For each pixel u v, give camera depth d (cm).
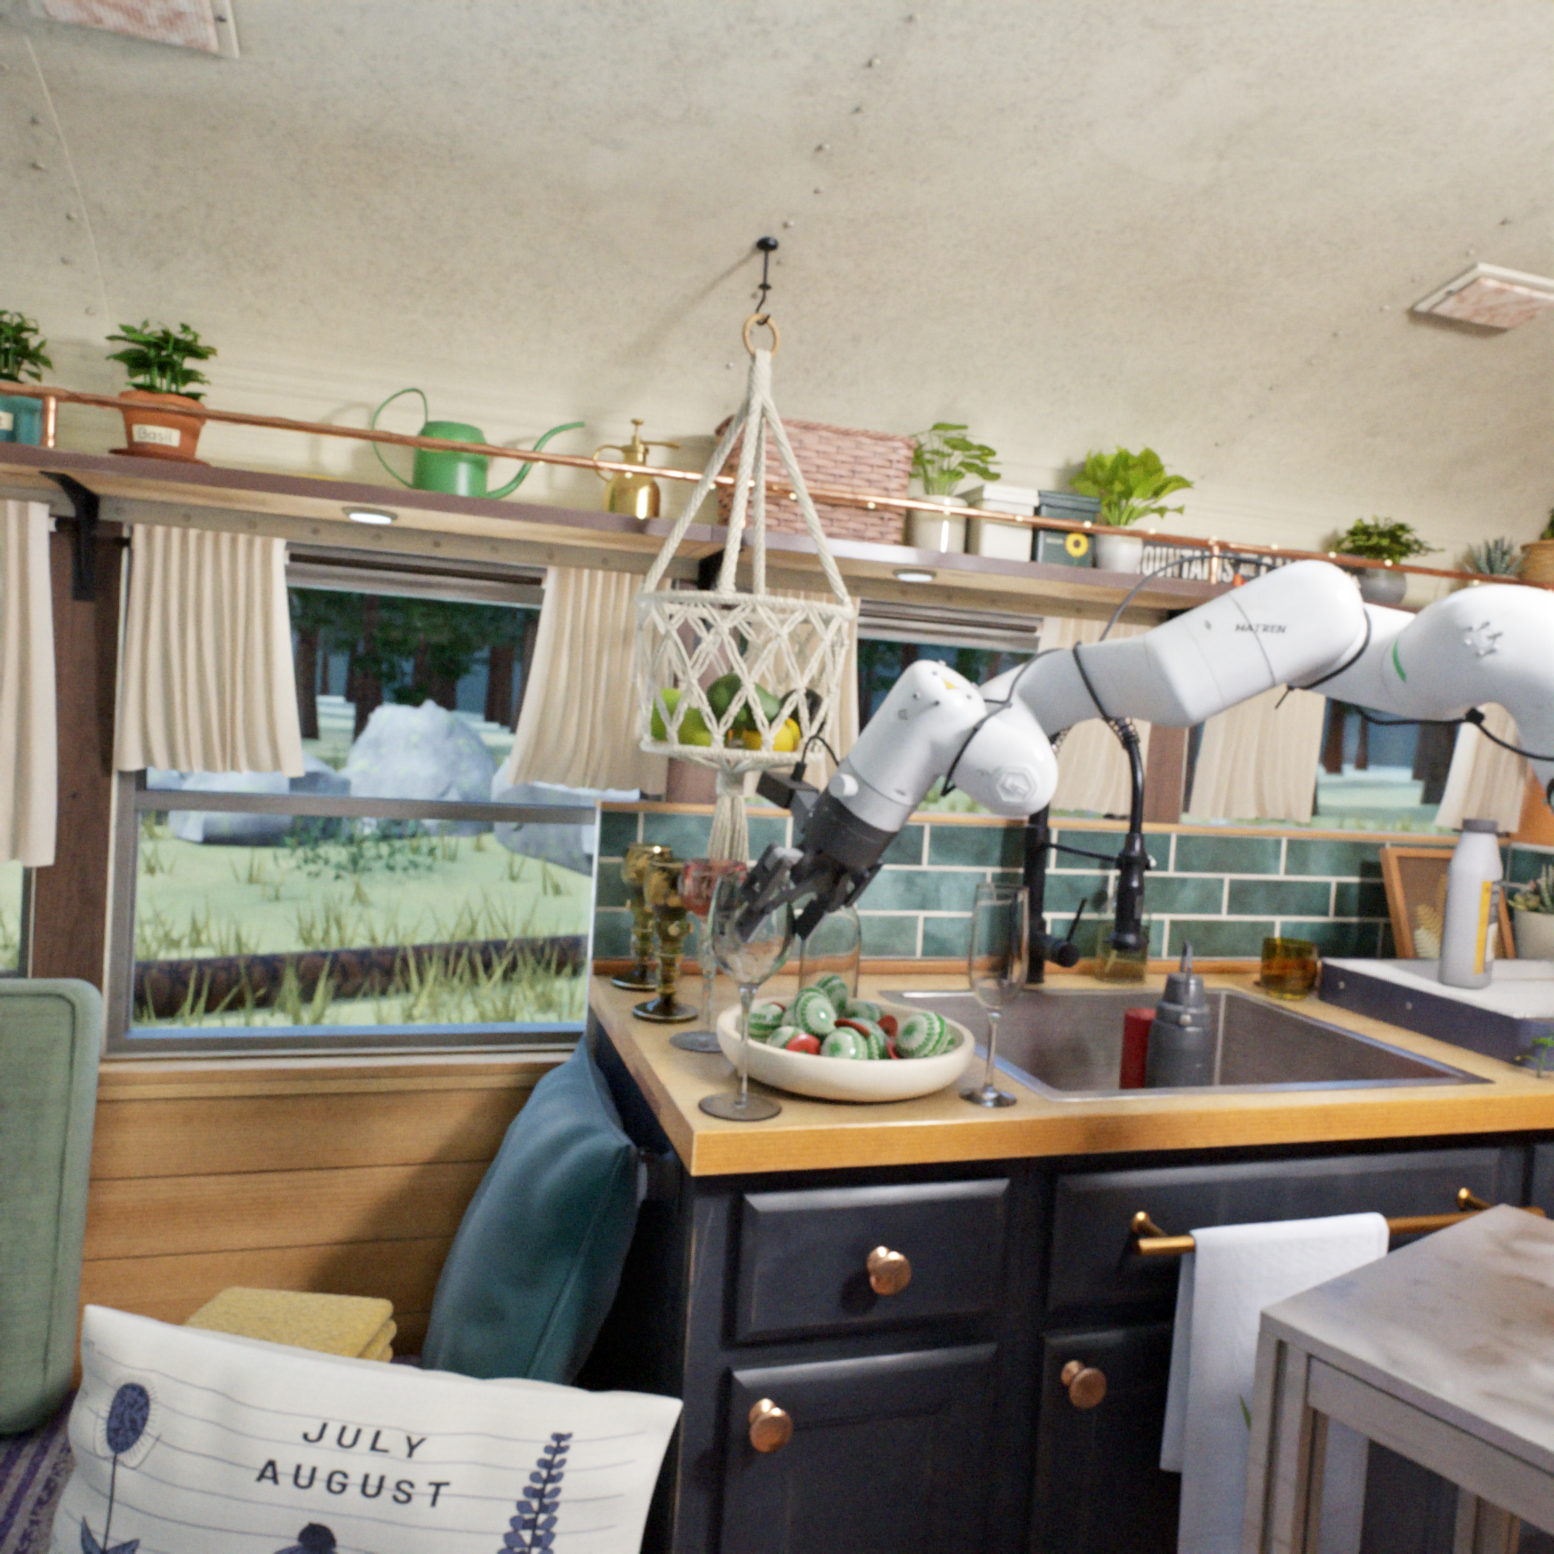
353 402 150.9
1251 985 185.2
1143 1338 121.4
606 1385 144.3
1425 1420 78.6
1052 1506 118.9
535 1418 92.2
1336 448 184.1
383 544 153.6
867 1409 112.1
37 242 131.1
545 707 158.3
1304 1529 87.4
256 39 108.0
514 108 116.7
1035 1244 118.9
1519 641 82.4
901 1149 109.4
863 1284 111.2
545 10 104.5
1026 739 94.2
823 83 113.2
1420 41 105.7
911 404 166.4
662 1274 118.6
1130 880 152.2
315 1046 156.4
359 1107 147.8
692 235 135.8
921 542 162.8
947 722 93.8
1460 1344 84.7
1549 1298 93.1
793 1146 106.2
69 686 143.5
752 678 128.2
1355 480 191.2
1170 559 179.7
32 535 135.7
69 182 124.4
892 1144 109.1
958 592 178.5
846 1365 111.6
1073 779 183.2
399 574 157.0
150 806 151.3
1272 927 198.0
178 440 135.0
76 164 122.4
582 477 160.7
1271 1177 124.9
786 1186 110.5
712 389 159.7
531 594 162.3
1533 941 195.4
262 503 140.9
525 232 134.3
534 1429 91.4
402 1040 159.7
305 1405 92.0
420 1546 87.7
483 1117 152.4
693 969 166.4
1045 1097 119.6
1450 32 104.4
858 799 97.7
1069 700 103.0
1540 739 85.4
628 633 159.1
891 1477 114.2
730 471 154.7
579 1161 117.7
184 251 133.8
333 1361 97.5
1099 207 132.0
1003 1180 115.9
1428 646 85.6
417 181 126.4
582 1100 133.9
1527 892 197.5
